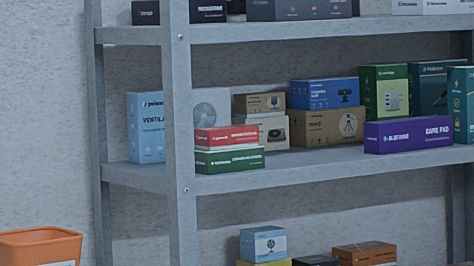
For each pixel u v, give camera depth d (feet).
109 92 8.165
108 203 8.061
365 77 8.769
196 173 7.364
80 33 8.036
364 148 8.005
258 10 7.602
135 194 8.308
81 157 8.098
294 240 8.957
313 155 7.989
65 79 8.006
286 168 7.445
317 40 8.940
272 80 8.776
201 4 7.751
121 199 8.260
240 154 7.380
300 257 8.703
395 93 8.752
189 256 7.136
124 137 8.241
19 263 7.232
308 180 7.522
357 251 8.663
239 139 7.374
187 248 7.126
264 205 8.812
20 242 7.656
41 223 7.990
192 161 7.105
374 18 7.686
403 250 9.454
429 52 9.451
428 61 8.896
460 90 8.251
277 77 8.794
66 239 7.331
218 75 8.559
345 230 9.173
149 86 8.306
